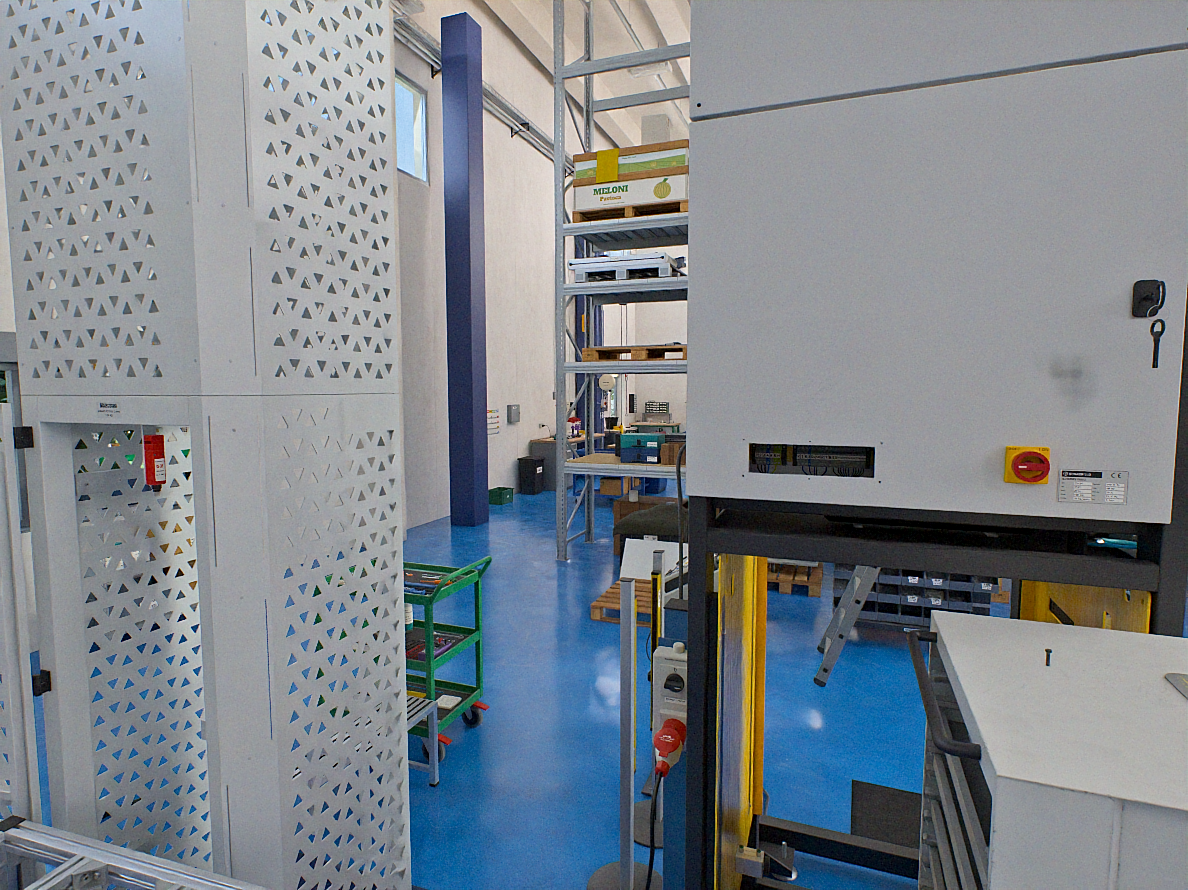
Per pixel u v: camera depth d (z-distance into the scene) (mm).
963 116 1144
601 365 6633
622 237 7245
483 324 8696
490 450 10458
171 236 1478
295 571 1641
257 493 1544
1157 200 1057
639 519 6114
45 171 1615
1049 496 1142
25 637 1718
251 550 1548
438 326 9023
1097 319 1097
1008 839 693
